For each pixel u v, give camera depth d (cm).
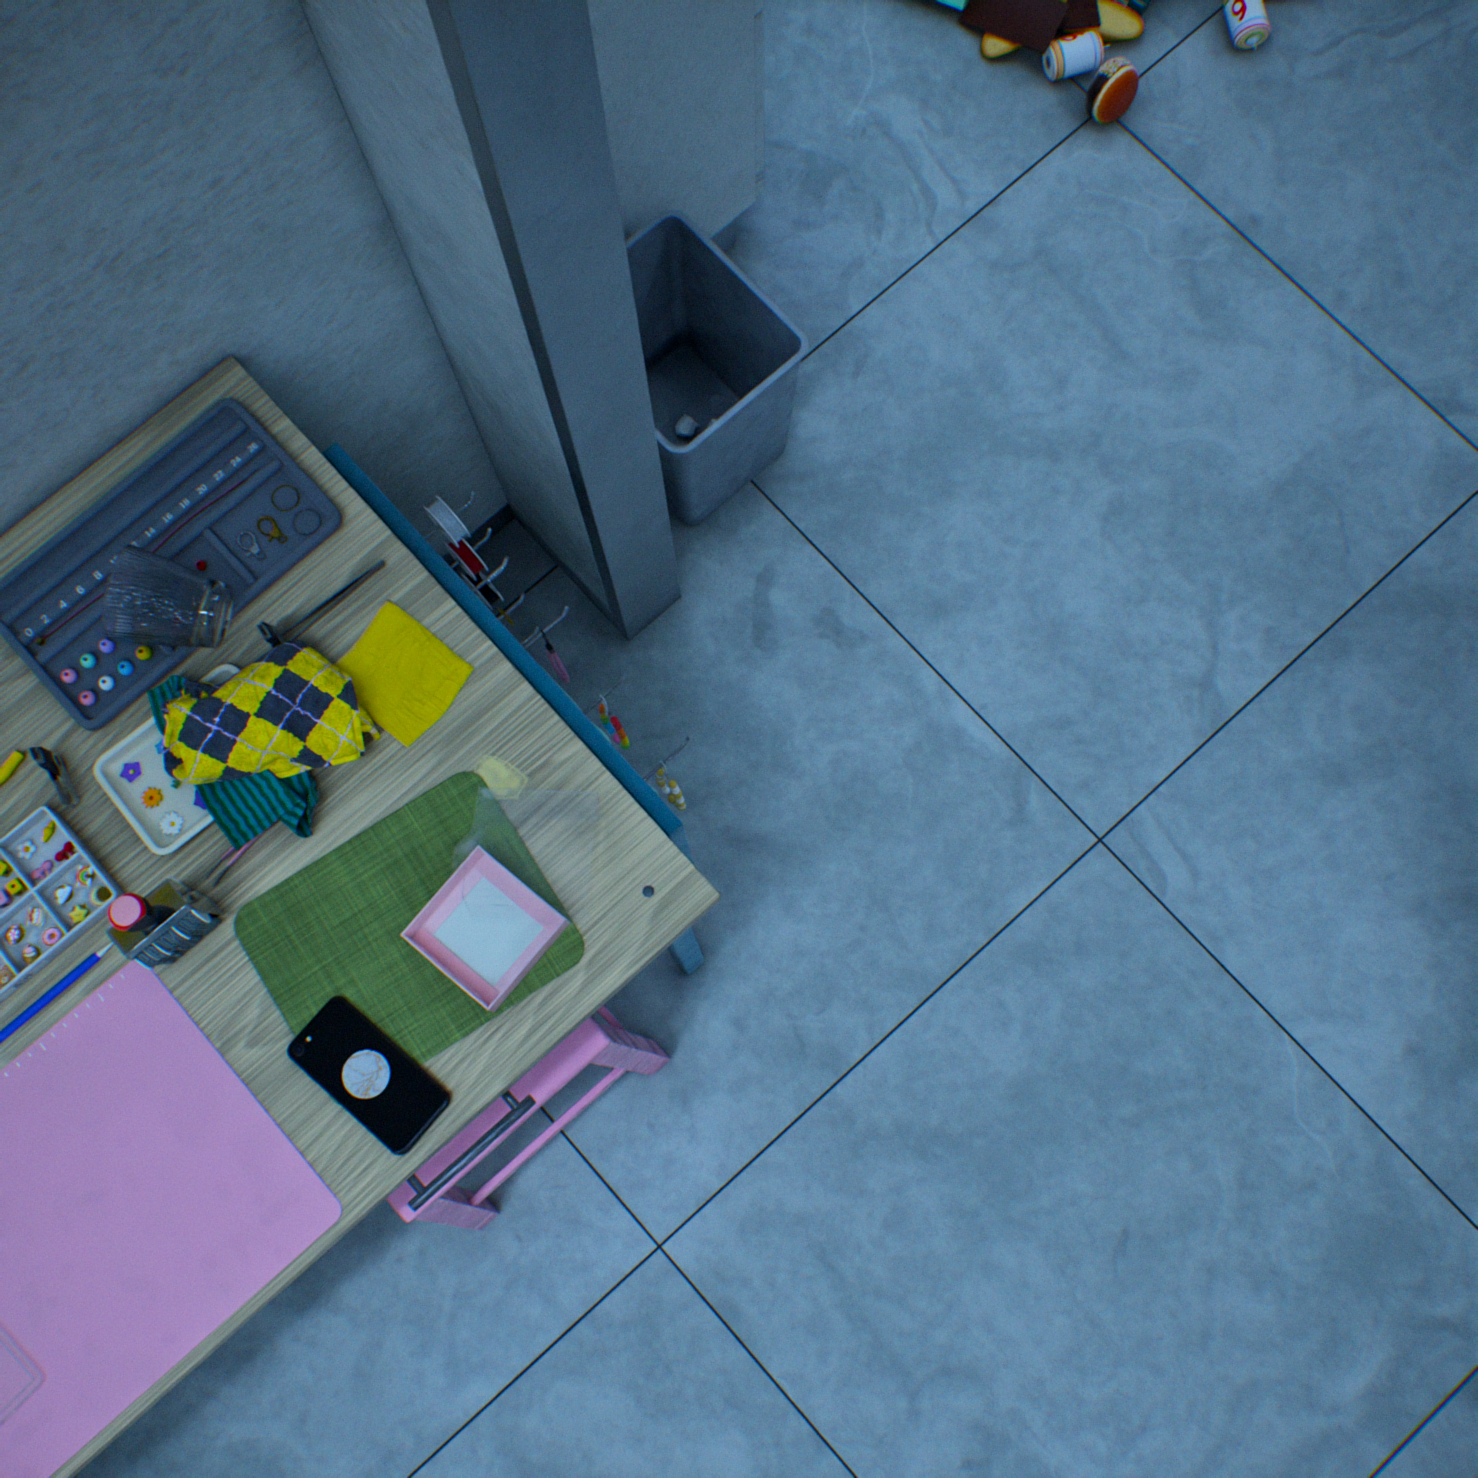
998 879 211.6
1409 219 231.4
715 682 218.5
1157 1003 207.5
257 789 135.9
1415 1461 194.7
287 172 134.4
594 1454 197.0
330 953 134.9
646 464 173.5
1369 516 221.6
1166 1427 196.2
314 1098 132.5
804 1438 196.9
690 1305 200.6
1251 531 221.5
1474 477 222.5
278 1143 131.6
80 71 111.1
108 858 137.4
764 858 212.9
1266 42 238.4
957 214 233.3
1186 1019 207.0
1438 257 230.0
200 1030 133.8
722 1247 202.1
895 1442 196.5
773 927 210.9
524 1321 200.7
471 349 162.8
